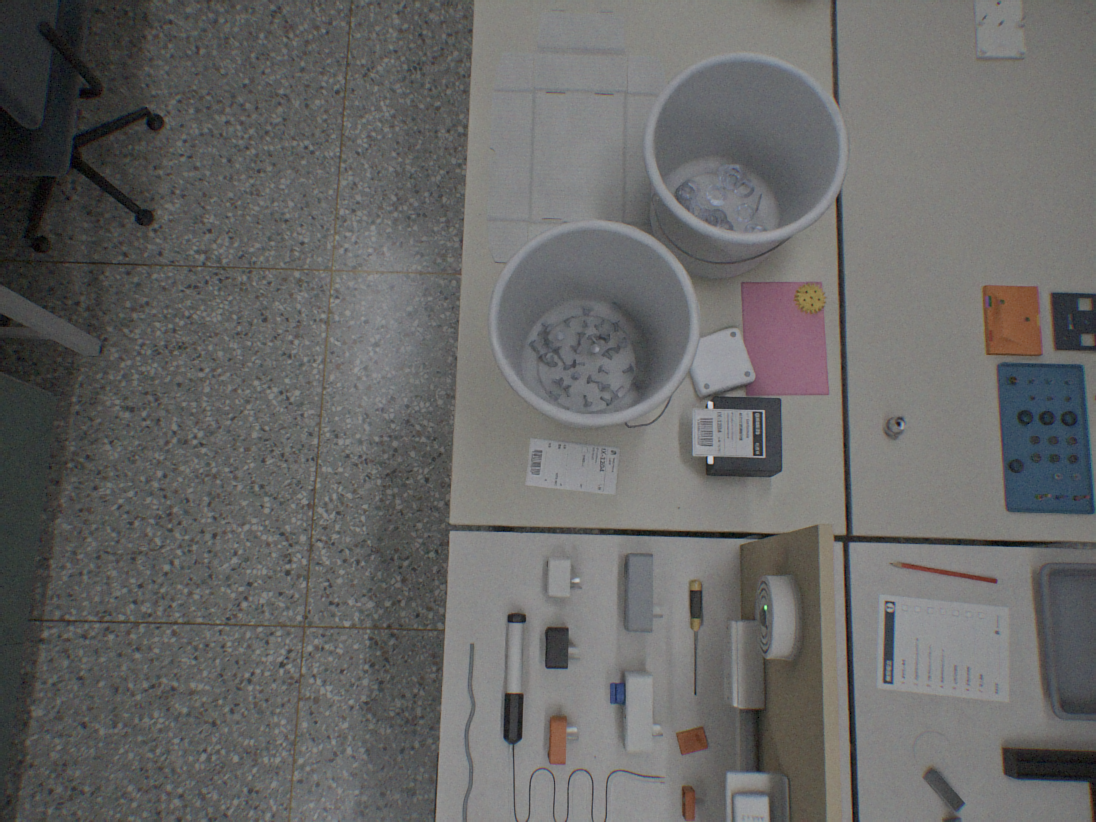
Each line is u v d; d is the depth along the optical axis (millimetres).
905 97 1689
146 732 2218
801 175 1516
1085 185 1658
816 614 1100
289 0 2585
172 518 2314
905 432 1572
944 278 1624
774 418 1499
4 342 2396
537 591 1538
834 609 1085
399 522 2315
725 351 1566
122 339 2399
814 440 1569
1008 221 1645
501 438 1566
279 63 2549
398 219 2466
